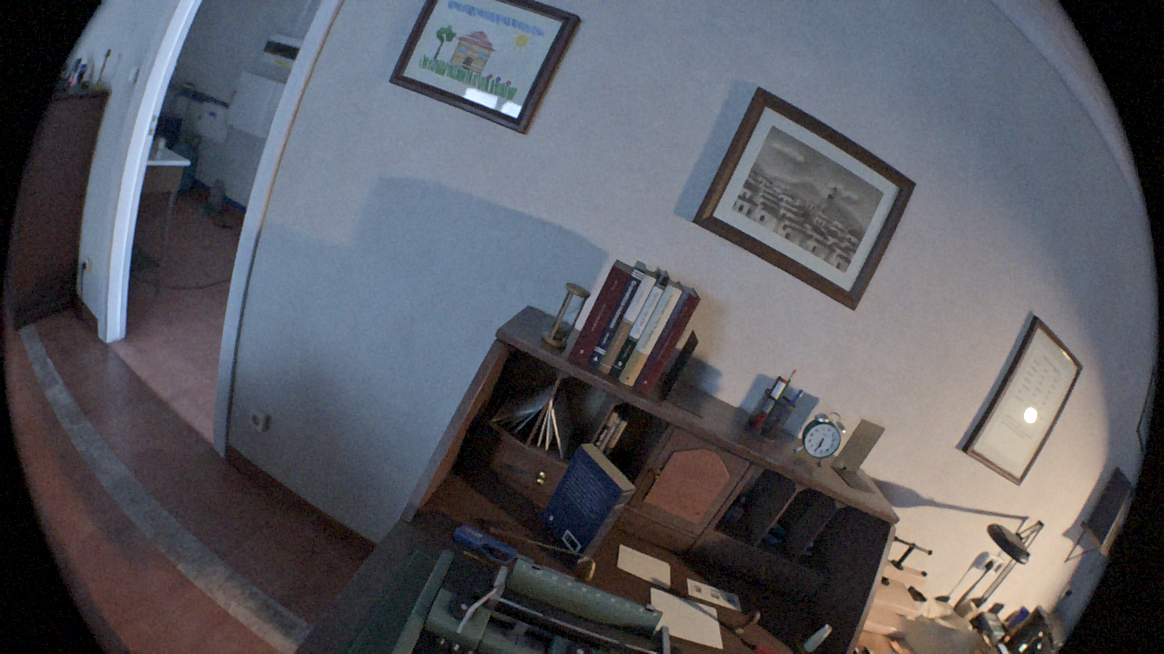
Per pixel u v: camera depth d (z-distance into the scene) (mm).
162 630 759
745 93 991
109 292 1440
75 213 1320
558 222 1121
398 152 1132
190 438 1440
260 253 1257
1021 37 787
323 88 1116
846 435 1142
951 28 847
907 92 921
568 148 1077
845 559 979
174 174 1822
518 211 1128
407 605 620
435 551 748
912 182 952
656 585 902
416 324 1233
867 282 1025
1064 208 888
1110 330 917
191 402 1596
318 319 1276
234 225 3418
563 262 1142
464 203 1141
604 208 1099
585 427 1198
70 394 1132
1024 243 944
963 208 962
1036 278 956
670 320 910
